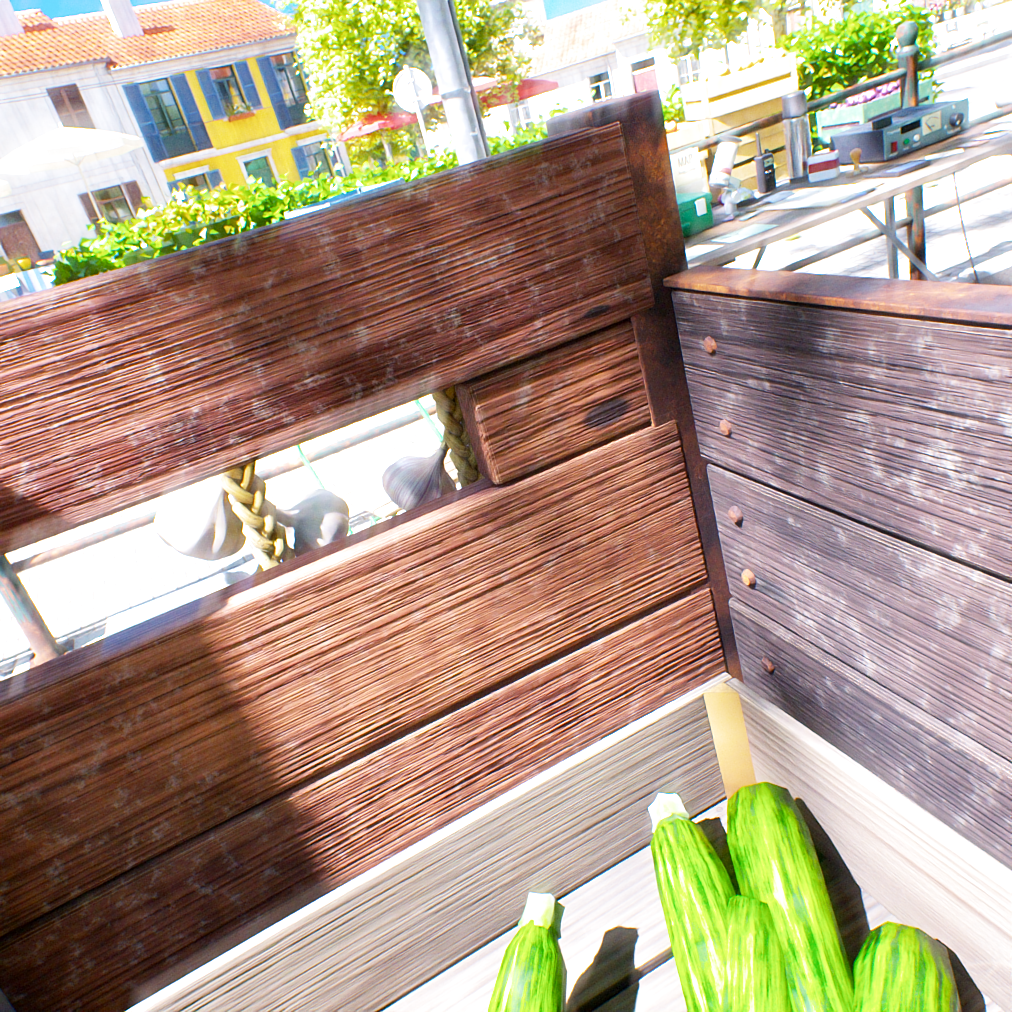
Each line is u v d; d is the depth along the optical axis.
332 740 0.528
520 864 0.535
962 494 0.383
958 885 0.429
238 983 0.477
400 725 0.544
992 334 0.339
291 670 0.505
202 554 0.545
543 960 0.448
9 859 0.474
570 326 0.512
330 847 0.549
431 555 0.519
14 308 0.403
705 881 0.478
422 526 0.513
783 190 2.918
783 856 0.480
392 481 0.585
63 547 2.628
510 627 0.556
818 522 0.484
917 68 3.297
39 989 0.501
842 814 0.497
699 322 0.507
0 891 0.477
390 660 0.528
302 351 0.456
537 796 0.526
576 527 0.554
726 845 0.562
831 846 0.523
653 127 0.499
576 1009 0.493
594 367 0.528
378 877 0.495
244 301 0.439
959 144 2.785
